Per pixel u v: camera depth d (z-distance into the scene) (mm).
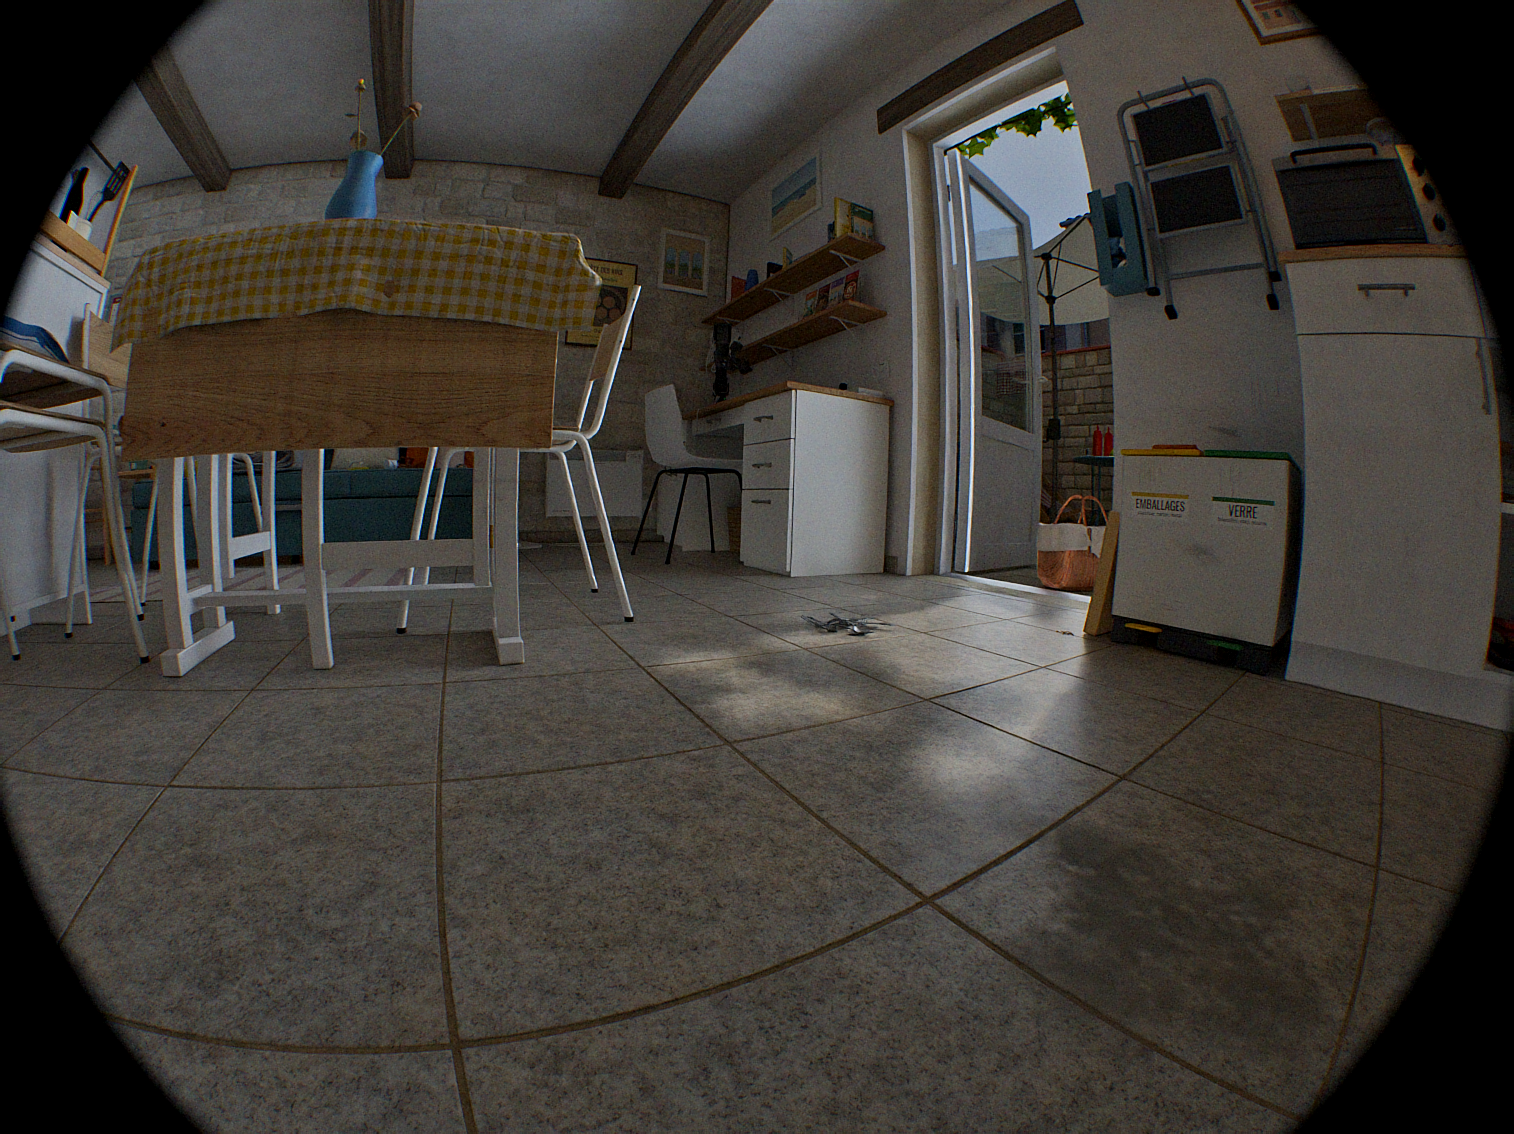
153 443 526
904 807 502
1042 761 581
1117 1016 211
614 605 1479
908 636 1222
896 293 2251
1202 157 890
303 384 656
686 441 3014
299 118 1734
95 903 151
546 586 1744
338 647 900
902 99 1996
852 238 2194
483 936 295
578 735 647
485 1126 153
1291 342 895
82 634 654
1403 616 511
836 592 1820
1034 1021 226
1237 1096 116
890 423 2358
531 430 850
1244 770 477
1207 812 412
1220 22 674
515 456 903
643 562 2500
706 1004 263
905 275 2189
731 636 1188
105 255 581
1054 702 778
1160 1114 131
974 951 298
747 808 502
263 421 630
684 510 3059
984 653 1076
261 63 1170
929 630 1285
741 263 3507
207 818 317
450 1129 144
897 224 2189
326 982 211
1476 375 307
